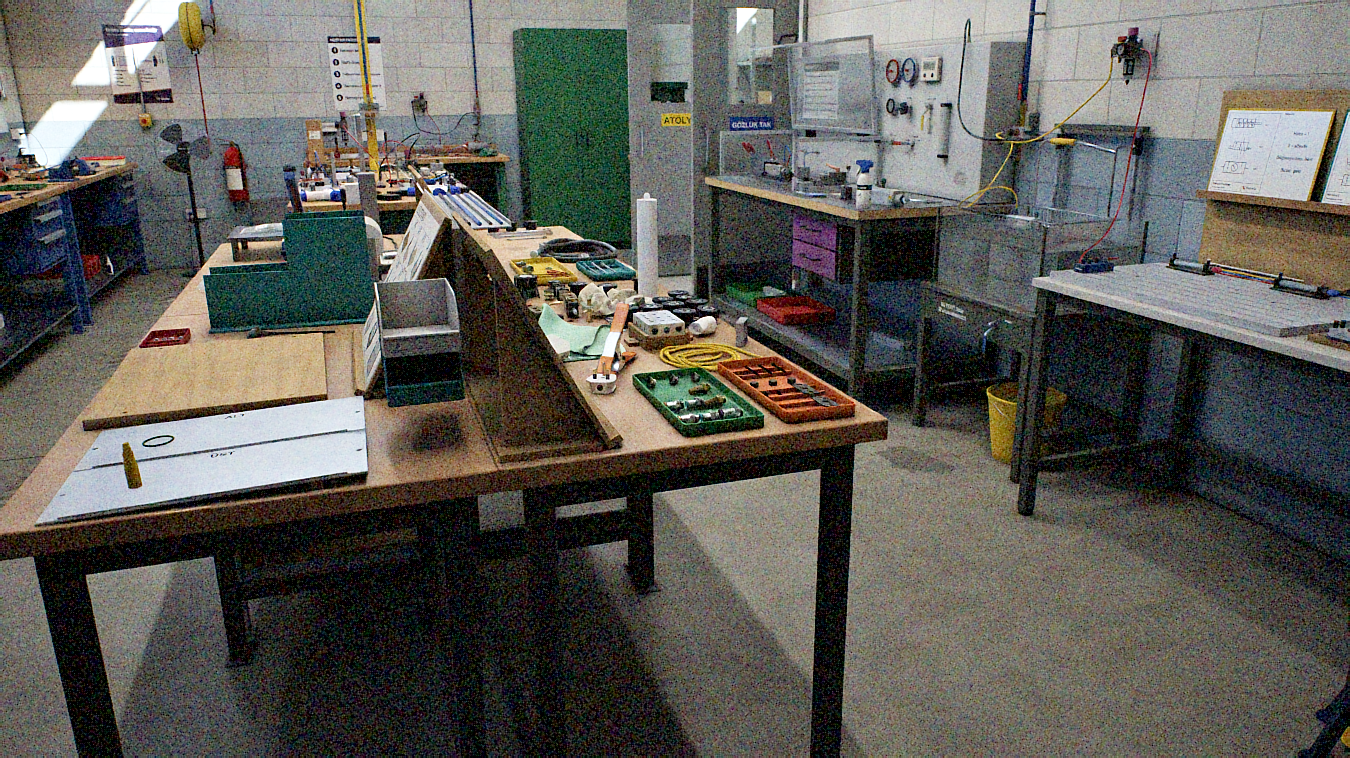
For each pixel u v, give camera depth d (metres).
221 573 2.312
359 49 6.021
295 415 1.451
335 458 1.270
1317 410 2.860
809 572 2.800
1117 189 3.522
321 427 1.392
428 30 8.018
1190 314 2.467
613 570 2.822
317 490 1.210
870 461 3.638
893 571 2.802
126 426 1.453
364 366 1.702
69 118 7.361
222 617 2.585
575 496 1.362
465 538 1.316
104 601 2.673
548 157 8.185
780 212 6.050
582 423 1.348
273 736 2.102
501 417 1.442
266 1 7.577
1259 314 2.364
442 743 2.075
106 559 1.178
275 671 2.340
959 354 4.314
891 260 4.268
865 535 3.031
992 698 2.212
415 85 8.101
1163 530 3.048
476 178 8.471
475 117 8.329
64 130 7.372
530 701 2.216
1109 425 3.507
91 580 2.790
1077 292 2.789
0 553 1.102
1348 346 2.110
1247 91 2.933
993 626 2.509
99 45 7.297
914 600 2.641
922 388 3.963
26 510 1.159
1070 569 2.805
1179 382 3.261
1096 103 3.578
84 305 5.915
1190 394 3.255
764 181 5.173
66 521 1.128
